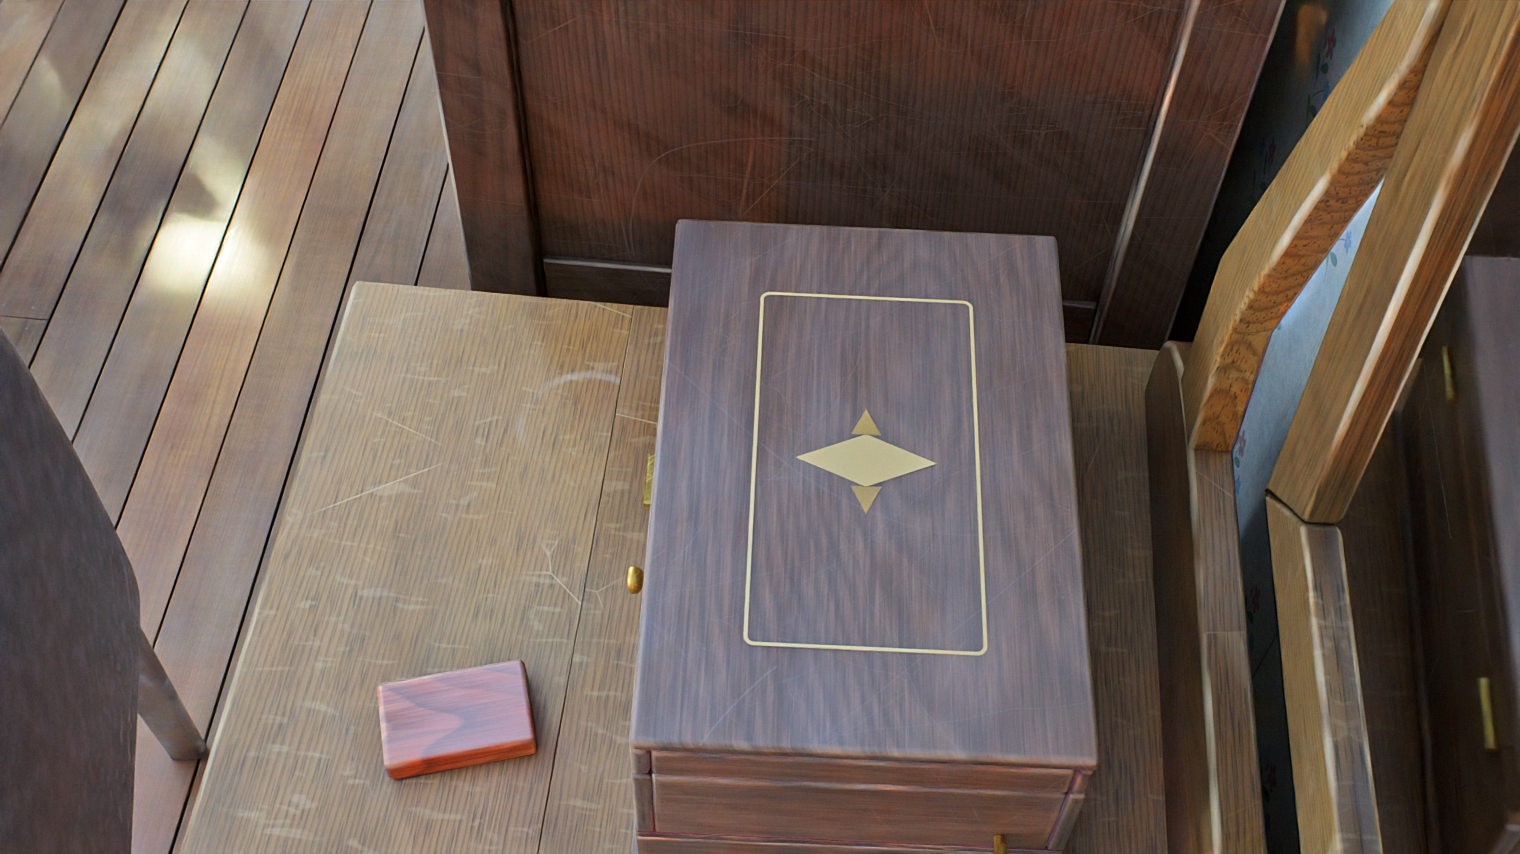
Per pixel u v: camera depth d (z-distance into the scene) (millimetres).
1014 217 1004
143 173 2162
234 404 1958
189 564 1832
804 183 996
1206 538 791
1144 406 941
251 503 1880
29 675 1119
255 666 831
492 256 1055
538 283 1076
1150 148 939
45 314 2024
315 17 2341
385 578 862
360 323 957
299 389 1973
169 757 1703
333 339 2017
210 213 2126
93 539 1311
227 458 1914
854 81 929
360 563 866
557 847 782
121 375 1976
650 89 946
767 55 919
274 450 1922
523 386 935
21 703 1098
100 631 1293
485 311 965
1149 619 862
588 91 951
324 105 2243
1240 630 763
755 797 703
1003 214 1002
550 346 952
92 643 1267
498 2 891
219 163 2176
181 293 2050
